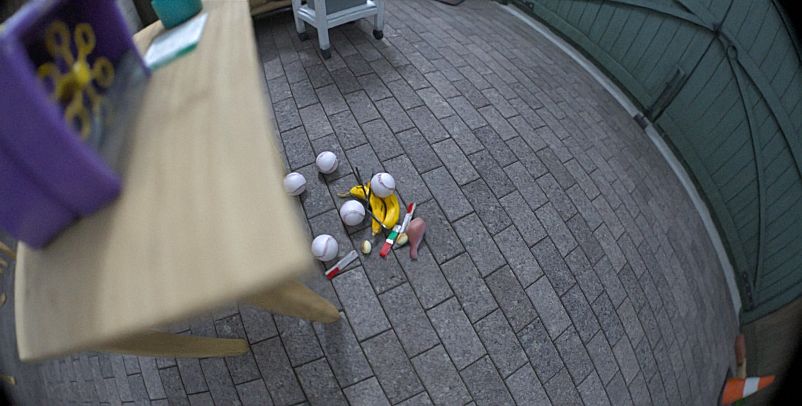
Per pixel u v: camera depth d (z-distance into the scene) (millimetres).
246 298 128
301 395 547
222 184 147
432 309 689
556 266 755
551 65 1379
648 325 621
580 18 1301
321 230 789
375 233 756
